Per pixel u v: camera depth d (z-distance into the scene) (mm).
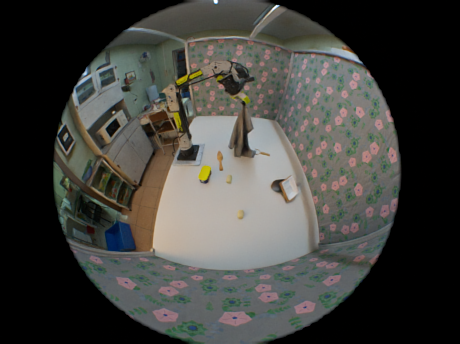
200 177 549
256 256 364
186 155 668
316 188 493
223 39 337
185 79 277
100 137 536
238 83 336
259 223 460
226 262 351
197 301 90
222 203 521
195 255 364
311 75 318
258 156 708
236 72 264
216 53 470
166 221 448
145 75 1022
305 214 465
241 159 688
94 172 450
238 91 358
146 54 560
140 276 103
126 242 648
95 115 305
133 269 115
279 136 865
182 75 4404
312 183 538
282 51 358
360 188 162
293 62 412
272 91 763
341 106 209
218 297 118
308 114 511
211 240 413
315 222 426
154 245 360
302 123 605
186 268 291
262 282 185
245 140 646
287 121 824
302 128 617
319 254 241
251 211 496
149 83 1313
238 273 287
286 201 520
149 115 1127
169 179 593
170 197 527
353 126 174
